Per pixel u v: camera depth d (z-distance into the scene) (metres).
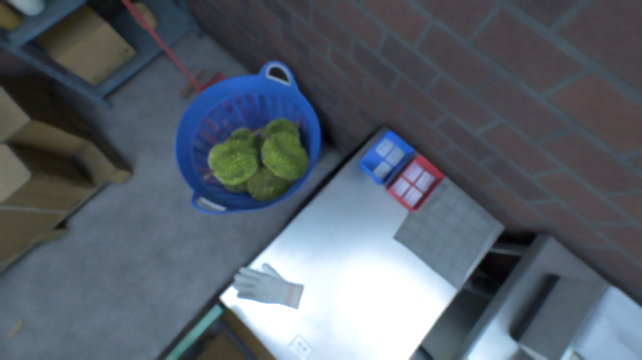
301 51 0.952
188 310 1.331
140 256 1.384
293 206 1.470
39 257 1.368
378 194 0.784
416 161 0.805
